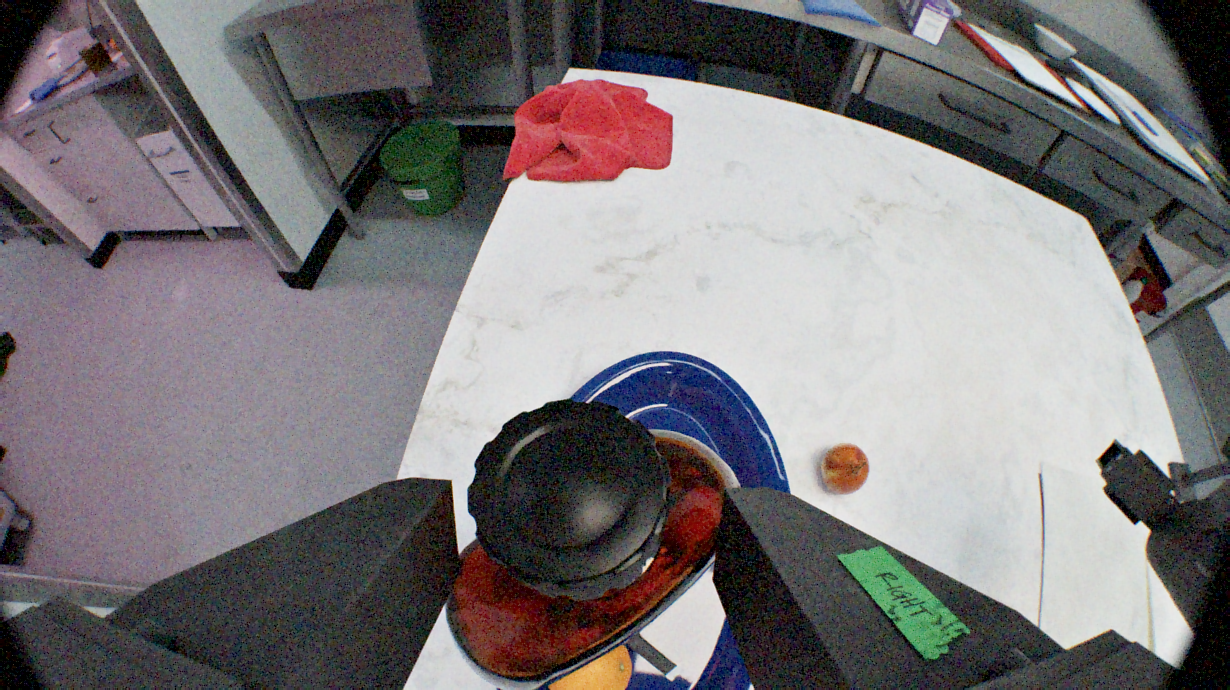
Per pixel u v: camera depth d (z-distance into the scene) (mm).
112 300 1393
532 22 1216
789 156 561
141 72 574
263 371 1237
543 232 483
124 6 436
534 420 74
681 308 439
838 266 471
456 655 294
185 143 782
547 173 515
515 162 511
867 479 360
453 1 893
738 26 1125
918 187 553
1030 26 754
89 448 1060
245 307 1354
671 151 549
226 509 1024
